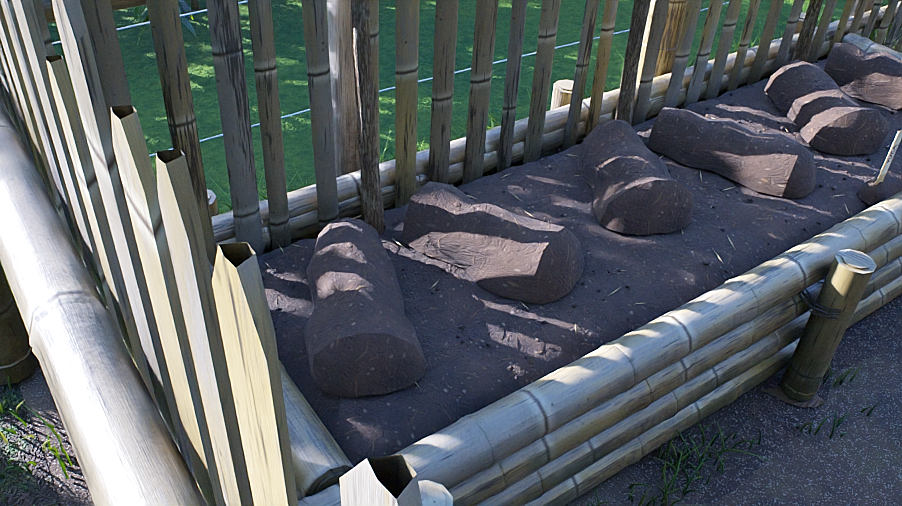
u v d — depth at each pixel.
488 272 1.383
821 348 1.500
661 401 1.382
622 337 1.278
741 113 1.935
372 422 1.159
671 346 1.268
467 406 1.195
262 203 1.475
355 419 1.161
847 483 1.441
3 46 0.760
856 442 1.516
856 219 1.546
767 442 1.512
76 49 0.406
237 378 0.331
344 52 1.696
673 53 1.992
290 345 1.276
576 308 1.362
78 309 0.593
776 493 1.419
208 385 0.395
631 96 1.723
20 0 0.538
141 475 0.478
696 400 1.443
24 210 0.686
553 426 1.161
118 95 1.163
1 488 1.364
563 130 1.807
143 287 0.512
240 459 0.429
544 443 1.203
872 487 1.436
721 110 1.948
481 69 1.544
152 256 0.412
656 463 1.465
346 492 0.249
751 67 2.112
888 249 1.627
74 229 0.746
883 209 1.577
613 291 1.394
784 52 2.136
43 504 1.344
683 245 1.510
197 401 0.476
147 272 0.444
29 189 0.719
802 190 1.639
